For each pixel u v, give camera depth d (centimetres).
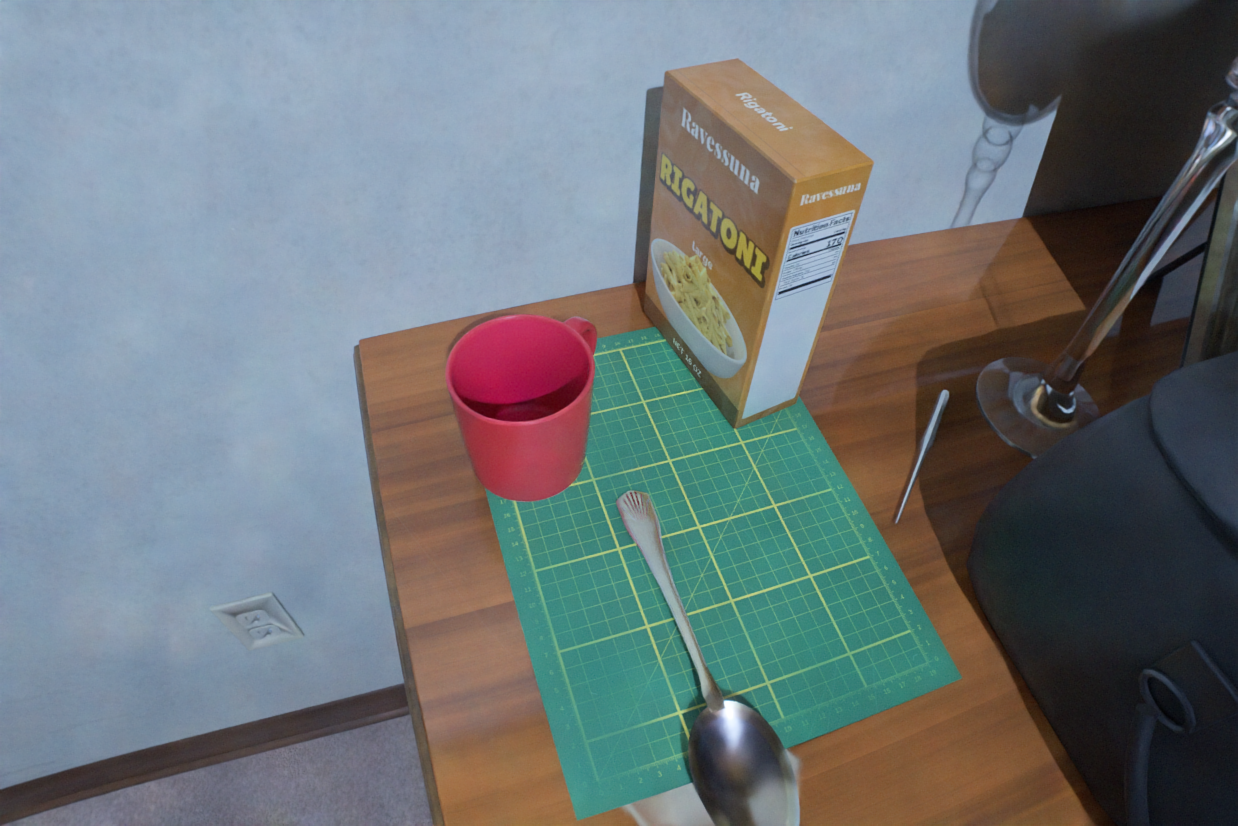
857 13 45.7
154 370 48.8
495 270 53.0
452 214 48.1
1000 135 58.5
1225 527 25.7
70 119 34.8
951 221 65.1
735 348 44.6
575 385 44.9
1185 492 27.5
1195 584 27.1
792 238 36.9
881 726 37.0
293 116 39.3
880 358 53.8
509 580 41.2
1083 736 33.4
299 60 37.0
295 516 66.5
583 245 53.9
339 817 97.0
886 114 53.2
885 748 36.3
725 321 44.6
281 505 64.6
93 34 32.4
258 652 83.4
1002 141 59.2
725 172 38.8
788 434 48.6
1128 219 68.4
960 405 51.3
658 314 53.0
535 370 46.0
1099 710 32.2
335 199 44.2
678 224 45.6
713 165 39.6
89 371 46.8
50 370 45.6
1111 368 54.7
